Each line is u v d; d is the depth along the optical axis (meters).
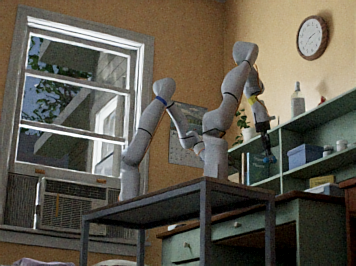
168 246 3.206
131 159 2.746
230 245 2.832
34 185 3.401
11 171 3.339
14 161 3.365
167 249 3.211
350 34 2.985
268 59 3.693
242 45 2.528
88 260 3.347
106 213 2.541
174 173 3.780
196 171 3.861
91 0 3.856
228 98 2.331
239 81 2.398
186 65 4.067
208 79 4.121
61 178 3.462
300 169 2.897
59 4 3.733
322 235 2.237
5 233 3.148
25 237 3.196
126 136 3.769
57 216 3.249
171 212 2.583
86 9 3.818
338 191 2.380
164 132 3.831
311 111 2.863
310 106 3.214
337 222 2.292
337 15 3.109
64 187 3.337
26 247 3.197
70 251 3.312
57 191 3.303
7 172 3.308
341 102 2.734
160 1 4.122
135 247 3.492
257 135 3.468
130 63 3.979
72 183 3.356
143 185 3.637
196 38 4.176
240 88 2.393
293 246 2.849
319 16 3.204
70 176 3.505
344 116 2.878
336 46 3.081
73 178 3.510
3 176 3.237
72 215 3.321
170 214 2.628
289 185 3.022
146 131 2.817
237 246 2.855
